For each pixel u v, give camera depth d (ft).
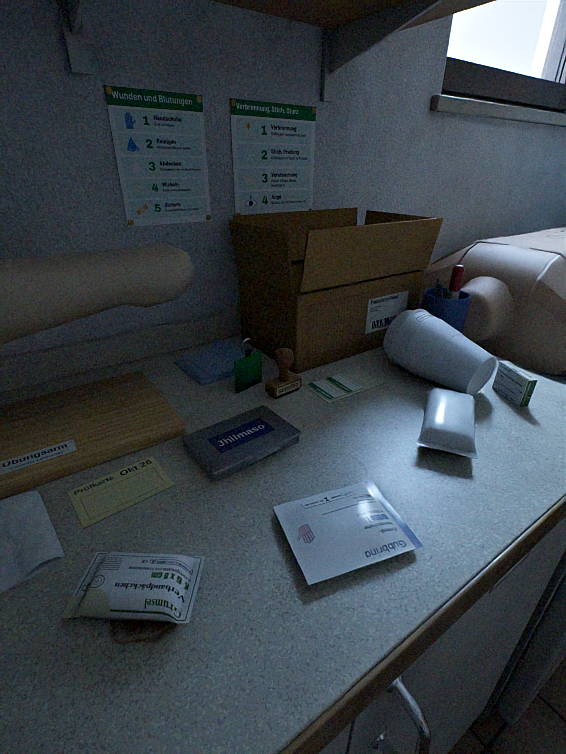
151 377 1.906
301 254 2.341
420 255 2.076
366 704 0.835
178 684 0.776
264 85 1.955
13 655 0.821
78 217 1.727
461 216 3.252
